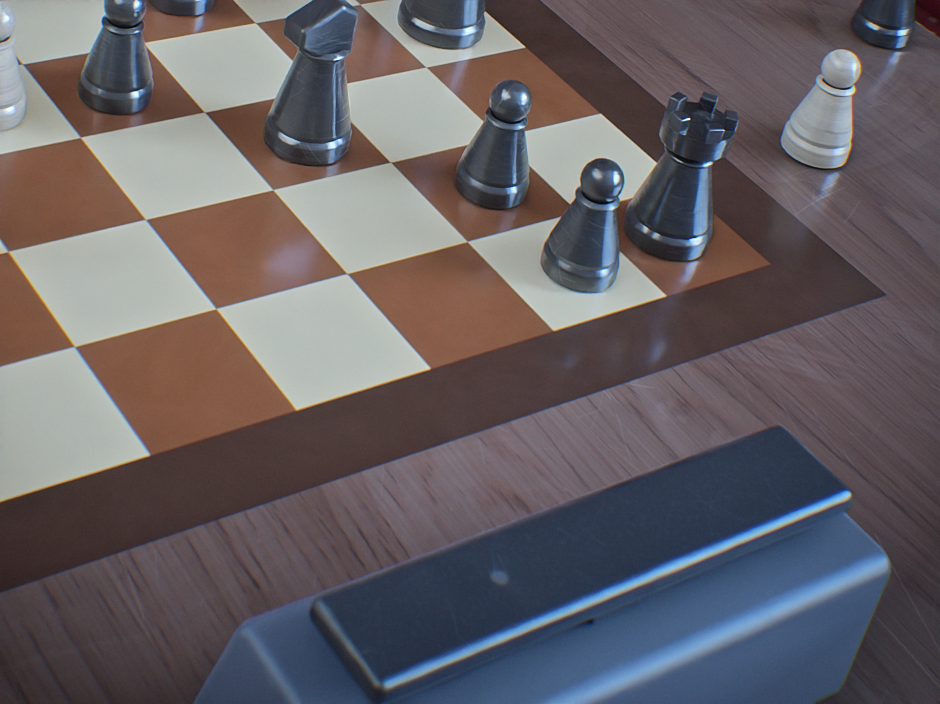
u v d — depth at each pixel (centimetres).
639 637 46.5
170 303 61.7
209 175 67.9
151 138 69.2
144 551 52.7
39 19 74.5
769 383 63.8
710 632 47.1
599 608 45.3
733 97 79.0
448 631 43.5
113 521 53.4
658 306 66.2
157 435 56.6
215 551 53.2
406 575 44.7
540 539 46.4
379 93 74.4
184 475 55.4
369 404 59.3
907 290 69.7
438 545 54.9
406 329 62.7
